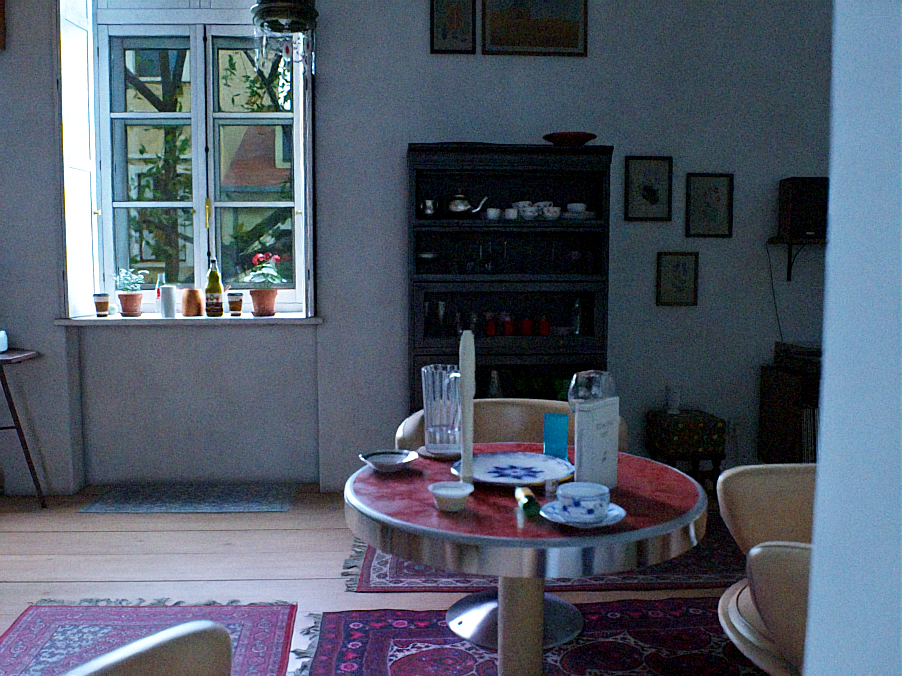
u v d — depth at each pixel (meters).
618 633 2.432
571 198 3.920
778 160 3.989
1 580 2.823
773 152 3.983
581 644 2.362
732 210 3.979
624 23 3.871
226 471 4.131
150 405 4.071
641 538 1.350
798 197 3.803
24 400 3.848
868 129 0.527
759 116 3.961
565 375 4.004
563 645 2.357
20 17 3.675
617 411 1.616
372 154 3.851
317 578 2.892
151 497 3.858
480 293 3.935
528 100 3.876
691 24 3.894
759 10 3.910
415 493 1.589
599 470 1.567
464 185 3.879
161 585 2.807
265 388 4.103
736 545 3.191
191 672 1.003
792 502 1.840
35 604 2.617
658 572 2.911
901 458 0.495
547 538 1.325
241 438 4.119
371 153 3.850
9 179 3.744
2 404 3.843
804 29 3.934
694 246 4.002
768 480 1.848
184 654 1.000
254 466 4.138
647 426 4.023
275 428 4.127
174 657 0.988
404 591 2.764
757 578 1.362
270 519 3.558
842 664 0.559
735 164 3.976
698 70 3.918
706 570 2.933
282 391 4.111
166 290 3.821
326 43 3.785
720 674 2.173
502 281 3.937
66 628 2.441
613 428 1.606
